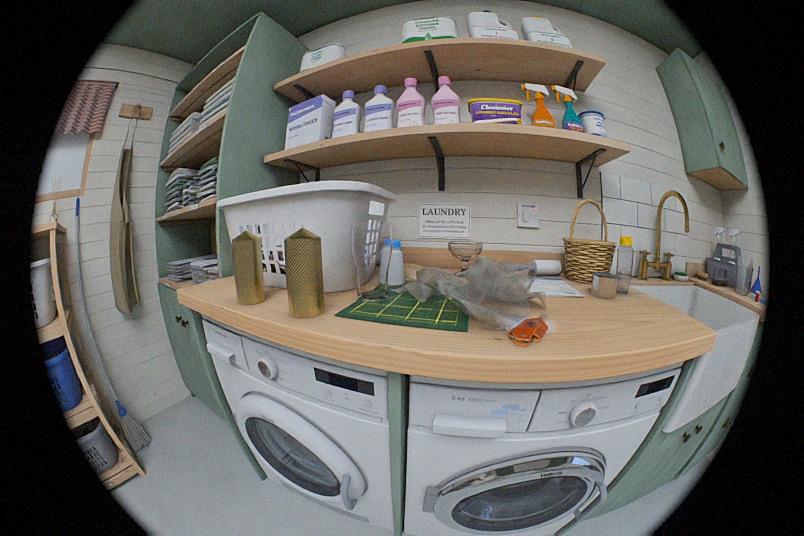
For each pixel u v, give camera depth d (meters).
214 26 0.567
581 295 0.457
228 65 0.620
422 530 0.448
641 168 0.594
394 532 0.455
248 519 0.398
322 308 0.408
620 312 0.337
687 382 0.176
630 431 0.243
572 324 0.325
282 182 0.931
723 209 0.338
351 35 0.867
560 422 0.291
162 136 0.810
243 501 0.483
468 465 0.357
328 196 0.472
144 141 0.688
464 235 0.867
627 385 0.247
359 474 0.430
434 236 0.899
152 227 0.878
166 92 0.705
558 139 0.526
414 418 0.368
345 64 0.666
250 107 0.674
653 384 0.223
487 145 0.681
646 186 0.588
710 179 0.340
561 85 0.638
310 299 0.385
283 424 0.426
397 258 0.609
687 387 0.170
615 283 0.413
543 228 0.782
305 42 0.943
